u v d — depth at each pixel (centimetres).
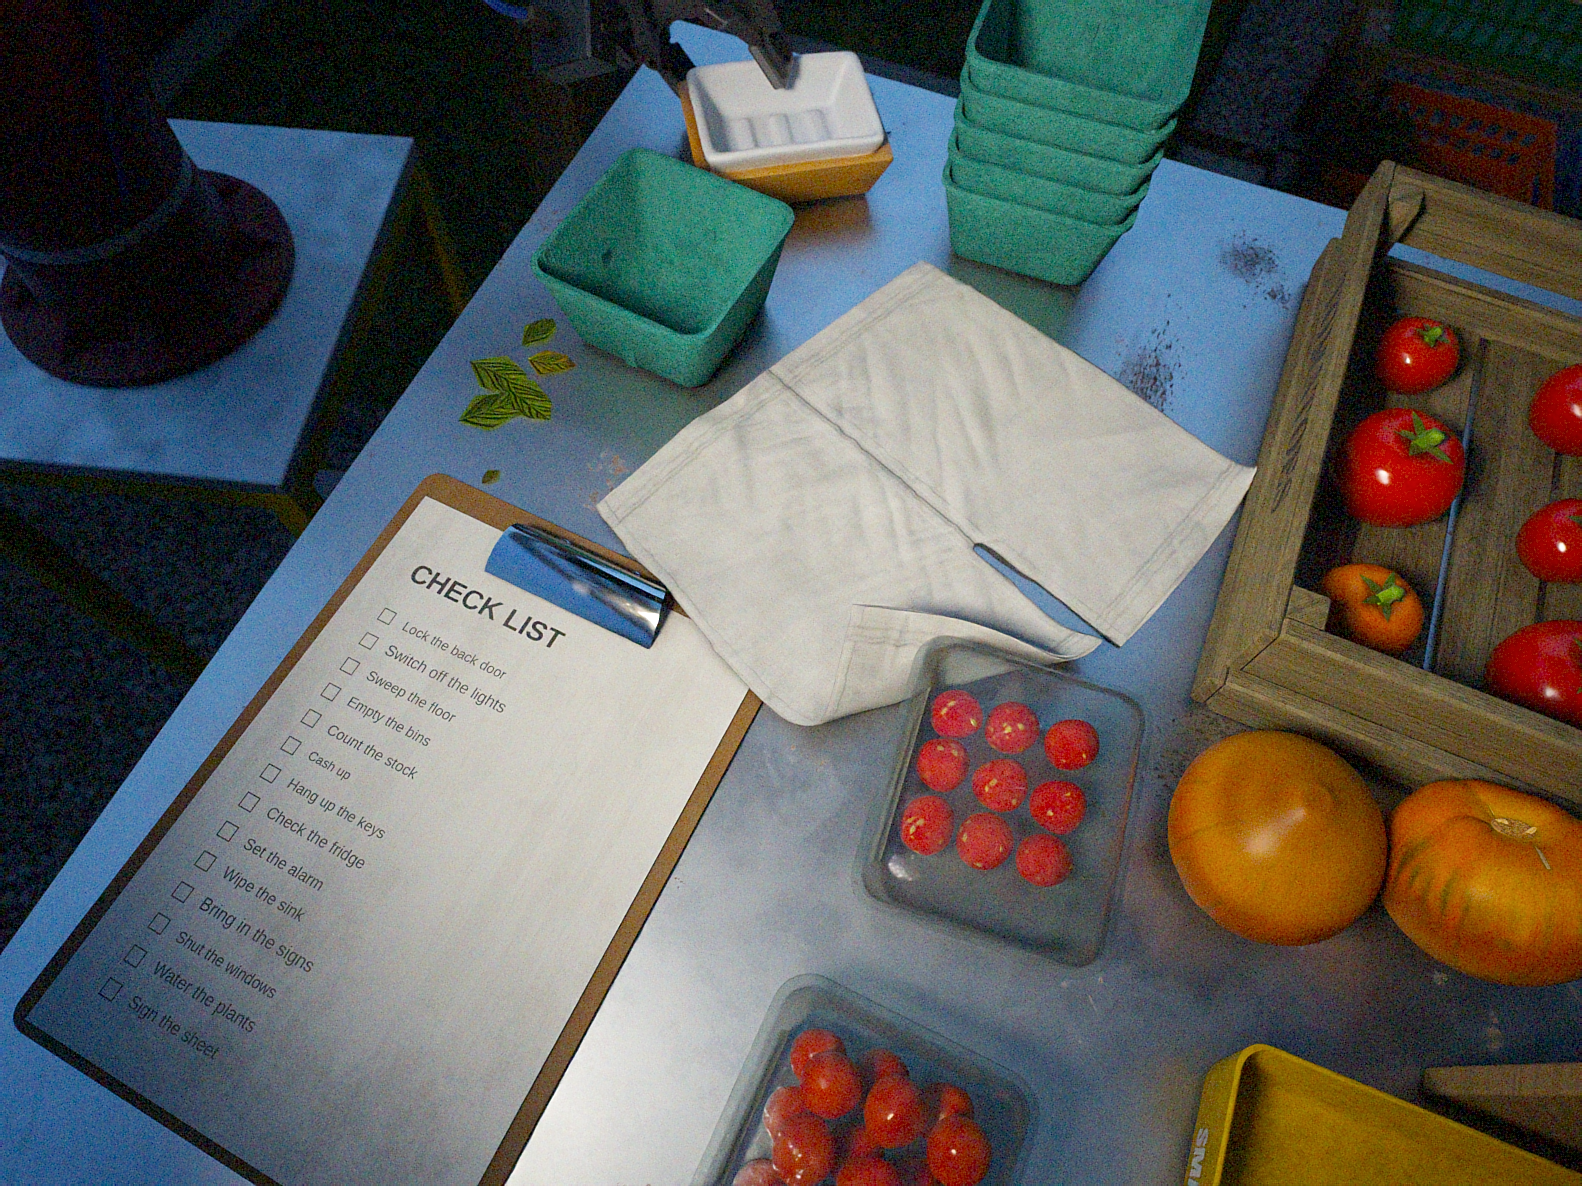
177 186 67.0
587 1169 41.3
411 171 82.5
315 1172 40.7
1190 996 44.7
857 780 48.8
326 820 47.1
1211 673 48.2
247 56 203.9
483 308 61.6
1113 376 60.0
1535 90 136.4
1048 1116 42.5
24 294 71.9
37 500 156.6
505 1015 43.5
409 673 50.4
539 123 106.9
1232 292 63.1
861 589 53.2
